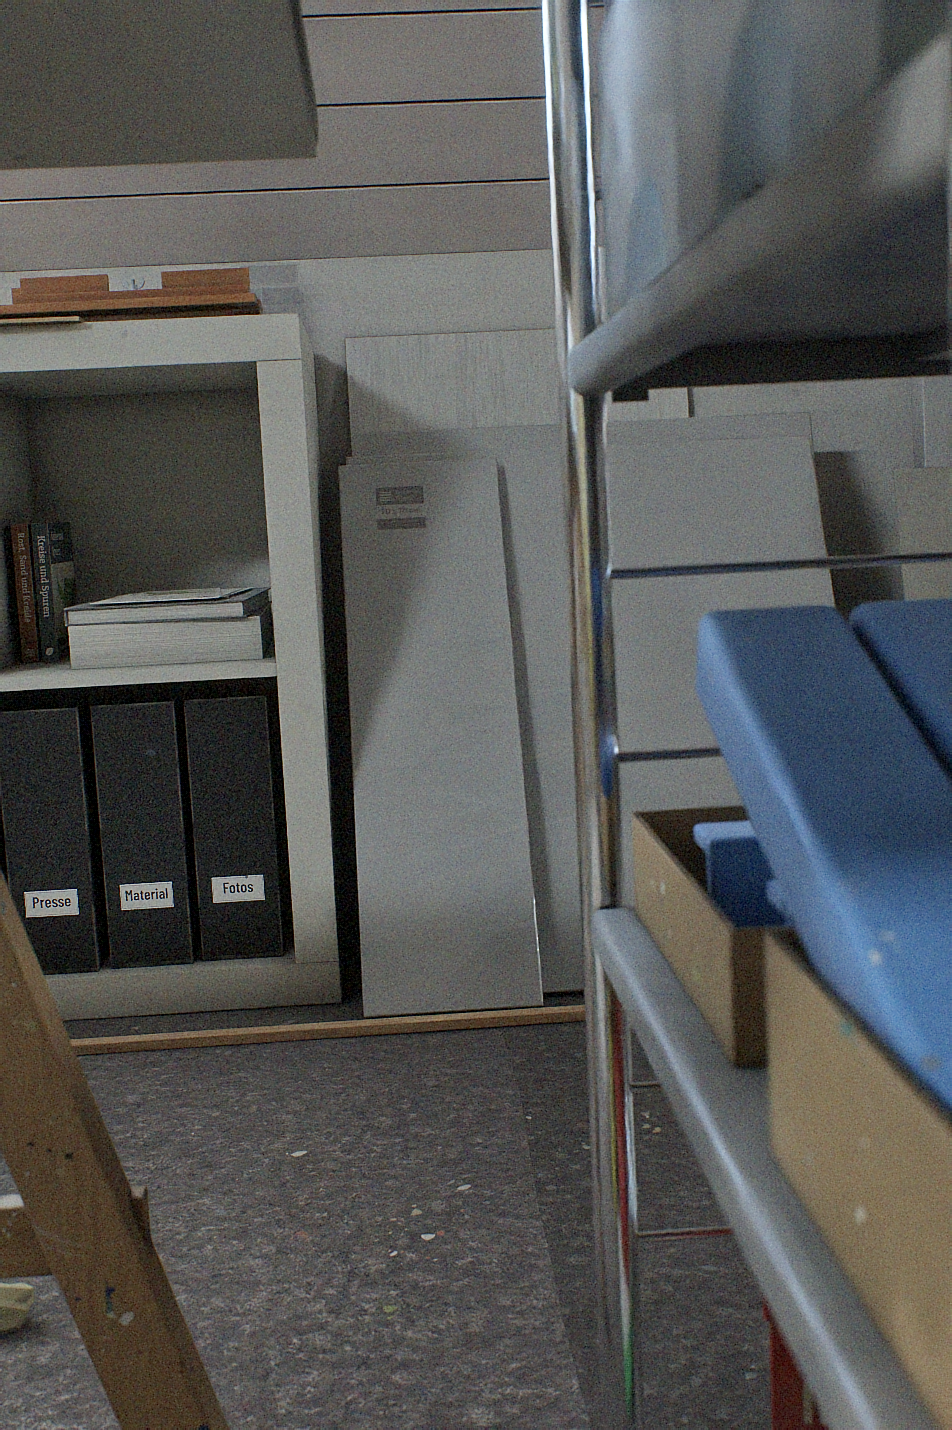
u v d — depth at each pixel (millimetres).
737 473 2108
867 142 330
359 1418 1033
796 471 2112
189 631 1899
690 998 725
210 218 2130
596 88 2029
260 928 1928
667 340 585
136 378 1954
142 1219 917
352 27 1944
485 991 1834
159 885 1906
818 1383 432
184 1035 1779
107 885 1903
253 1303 1191
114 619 1894
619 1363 929
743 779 600
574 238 850
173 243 2155
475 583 2018
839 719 582
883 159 321
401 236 2174
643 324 613
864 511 2277
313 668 1858
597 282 857
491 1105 1560
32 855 1886
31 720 1866
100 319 1850
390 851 1890
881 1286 423
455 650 1984
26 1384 1094
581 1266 1225
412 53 1975
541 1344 1113
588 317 856
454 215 2155
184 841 1906
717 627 655
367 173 2096
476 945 1852
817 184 368
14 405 2112
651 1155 1425
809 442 2127
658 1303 1163
